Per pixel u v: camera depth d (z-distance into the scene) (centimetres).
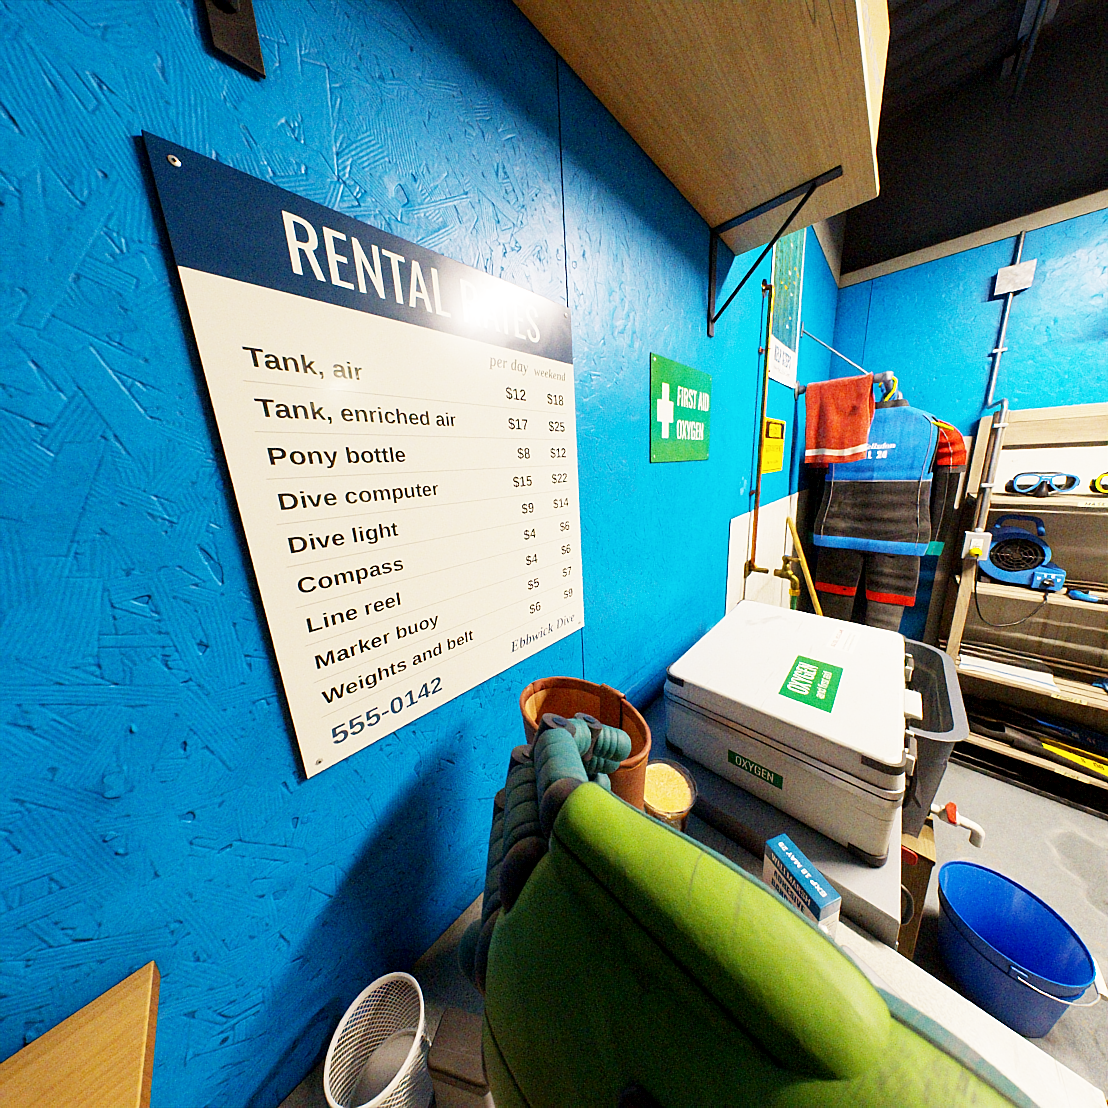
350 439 32.1
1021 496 151.1
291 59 27.0
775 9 40.8
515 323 43.7
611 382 59.8
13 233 19.7
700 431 86.8
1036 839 136.5
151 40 22.3
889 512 151.0
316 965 35.8
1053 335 153.4
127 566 24.0
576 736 12.8
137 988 25.3
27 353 20.4
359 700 35.3
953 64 160.1
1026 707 179.0
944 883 108.1
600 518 61.9
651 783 55.3
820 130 56.4
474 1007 40.2
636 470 68.5
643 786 33.2
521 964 7.4
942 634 192.3
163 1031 27.9
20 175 19.6
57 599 22.1
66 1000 24.2
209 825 28.5
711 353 87.2
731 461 105.8
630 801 32.1
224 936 30.1
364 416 32.8
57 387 21.2
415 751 41.1
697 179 65.1
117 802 24.8
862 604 218.1
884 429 146.7
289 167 27.6
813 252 148.8
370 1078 35.6
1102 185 148.1
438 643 41.0
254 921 31.5
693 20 41.5
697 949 6.0
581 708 42.6
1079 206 144.2
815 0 40.1
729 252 88.1
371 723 36.4
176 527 25.4
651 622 80.2
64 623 22.4
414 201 34.4
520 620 49.9
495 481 44.2
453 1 34.9
